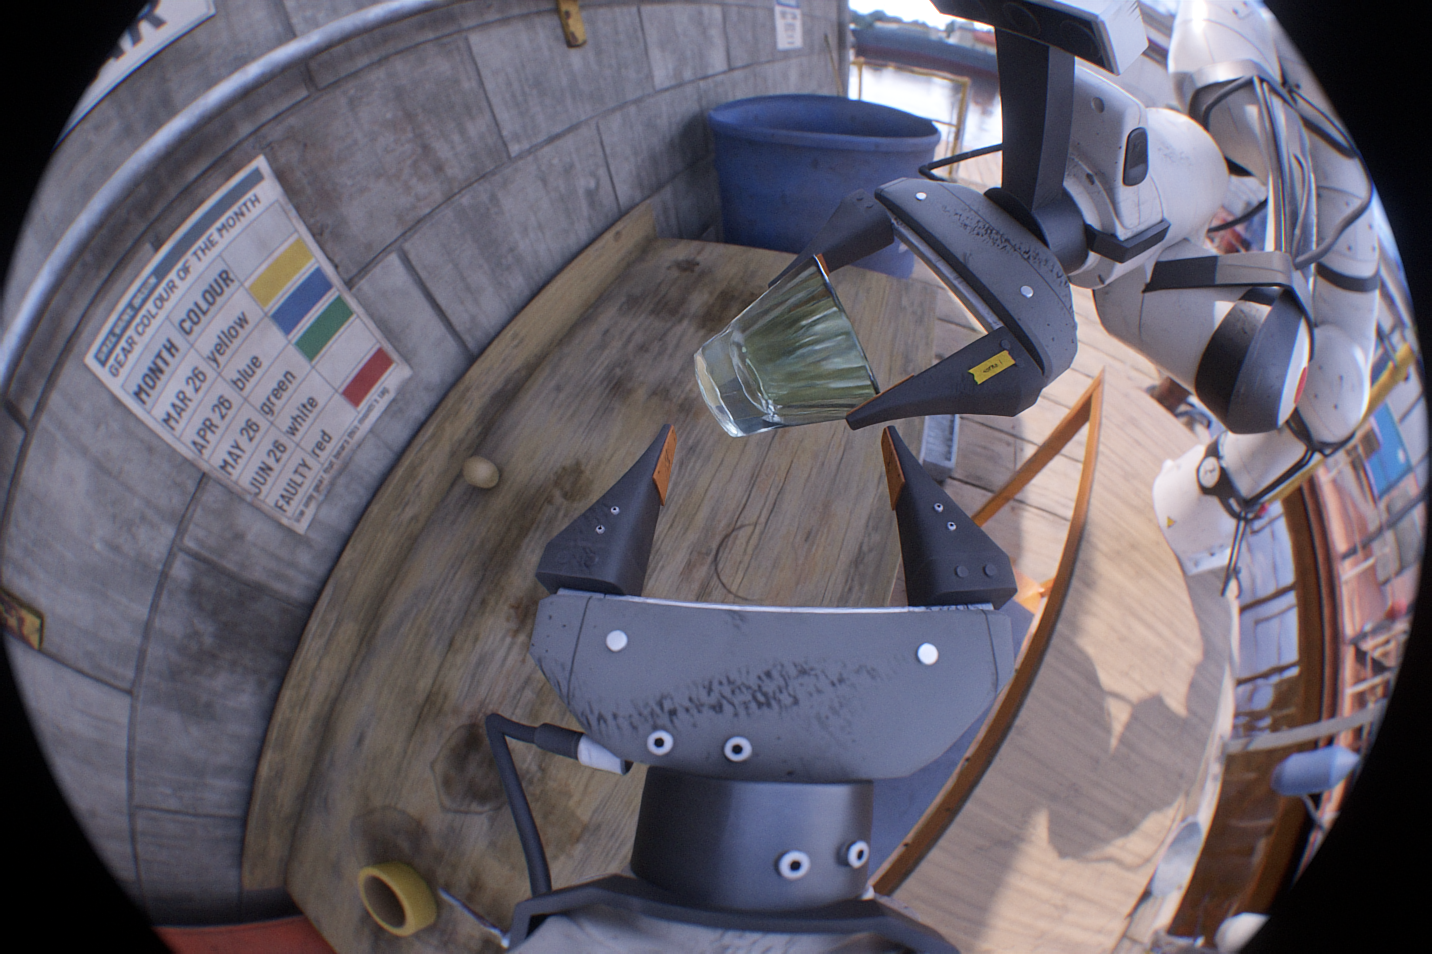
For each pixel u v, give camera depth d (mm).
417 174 344
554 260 637
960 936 153
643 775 321
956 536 112
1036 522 1204
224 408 220
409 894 199
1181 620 256
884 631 94
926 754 71
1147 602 286
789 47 1099
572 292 639
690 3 570
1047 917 129
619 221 697
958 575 102
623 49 511
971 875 194
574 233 652
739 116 860
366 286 352
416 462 458
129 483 113
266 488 288
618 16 448
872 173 628
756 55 927
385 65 216
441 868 250
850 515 439
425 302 442
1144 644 263
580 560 124
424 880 236
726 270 706
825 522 438
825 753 76
